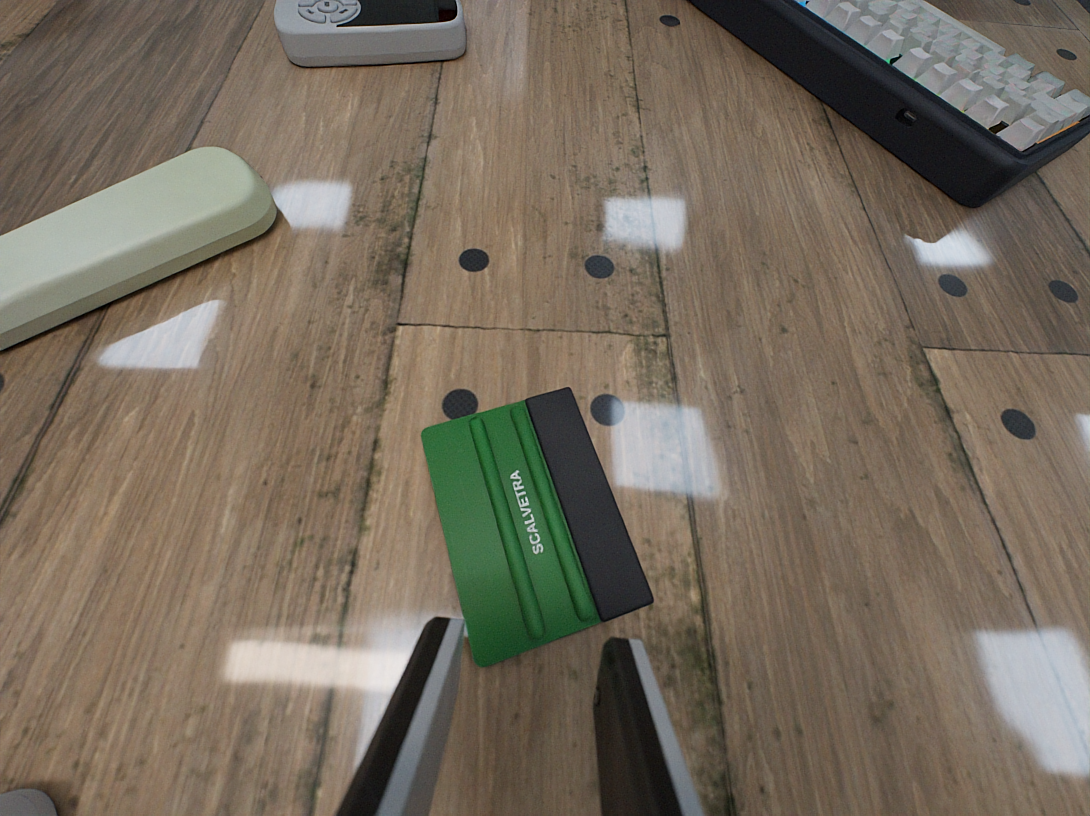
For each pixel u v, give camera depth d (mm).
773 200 281
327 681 159
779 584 183
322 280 232
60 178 249
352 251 241
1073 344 248
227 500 183
